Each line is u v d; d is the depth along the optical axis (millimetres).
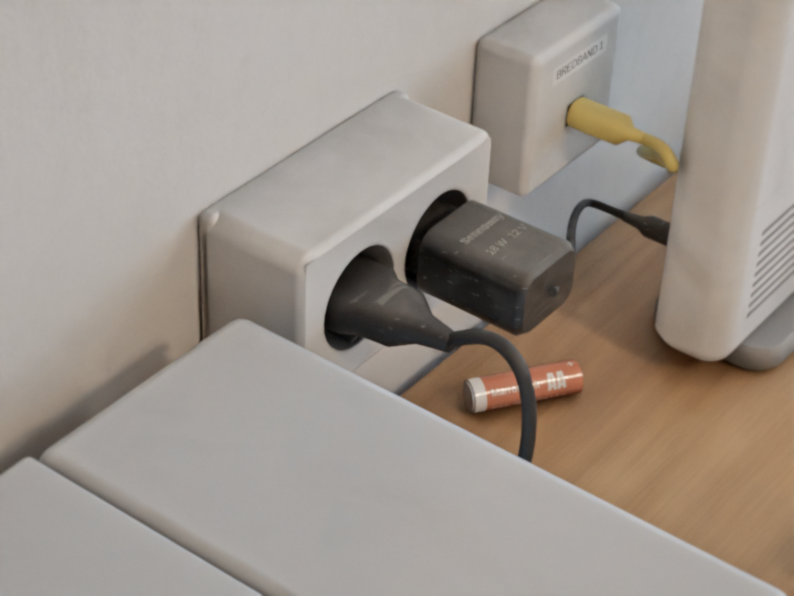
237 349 601
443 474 556
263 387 586
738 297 773
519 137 753
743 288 773
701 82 725
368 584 518
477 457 563
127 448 560
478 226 670
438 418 578
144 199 611
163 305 642
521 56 735
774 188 756
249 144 647
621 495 743
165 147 609
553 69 743
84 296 605
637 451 765
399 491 549
